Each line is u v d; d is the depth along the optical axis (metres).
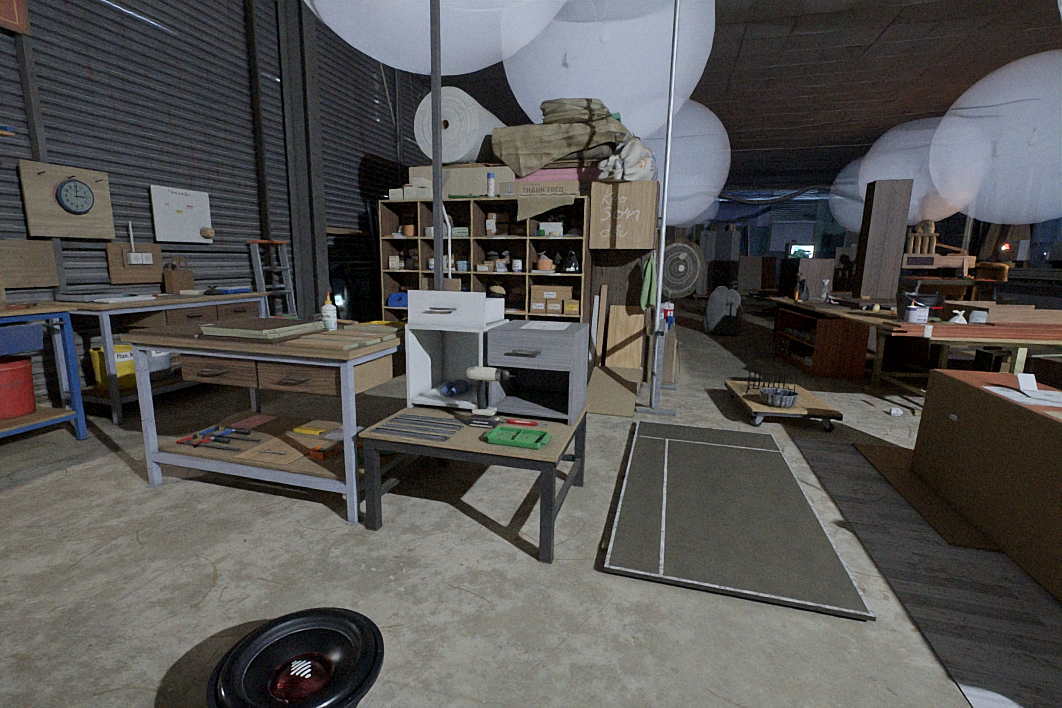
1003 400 2.221
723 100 9.991
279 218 5.817
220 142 5.021
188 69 4.632
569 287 4.521
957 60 7.879
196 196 4.691
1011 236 11.042
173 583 1.868
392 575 1.932
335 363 2.181
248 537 2.179
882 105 10.170
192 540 2.150
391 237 4.936
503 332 2.296
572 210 4.773
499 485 2.711
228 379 2.402
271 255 5.628
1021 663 1.542
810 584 1.855
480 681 1.454
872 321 4.200
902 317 4.218
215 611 1.724
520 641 1.608
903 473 2.899
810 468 2.991
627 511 2.375
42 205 3.538
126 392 3.687
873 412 4.134
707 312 8.341
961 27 6.780
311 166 5.688
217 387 4.632
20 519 2.300
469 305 2.375
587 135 4.716
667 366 4.993
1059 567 1.829
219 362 2.401
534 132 4.892
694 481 2.709
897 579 1.944
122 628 1.640
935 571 1.998
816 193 22.201
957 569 2.013
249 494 2.570
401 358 2.684
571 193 4.393
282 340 2.322
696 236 18.099
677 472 2.821
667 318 5.910
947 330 3.341
